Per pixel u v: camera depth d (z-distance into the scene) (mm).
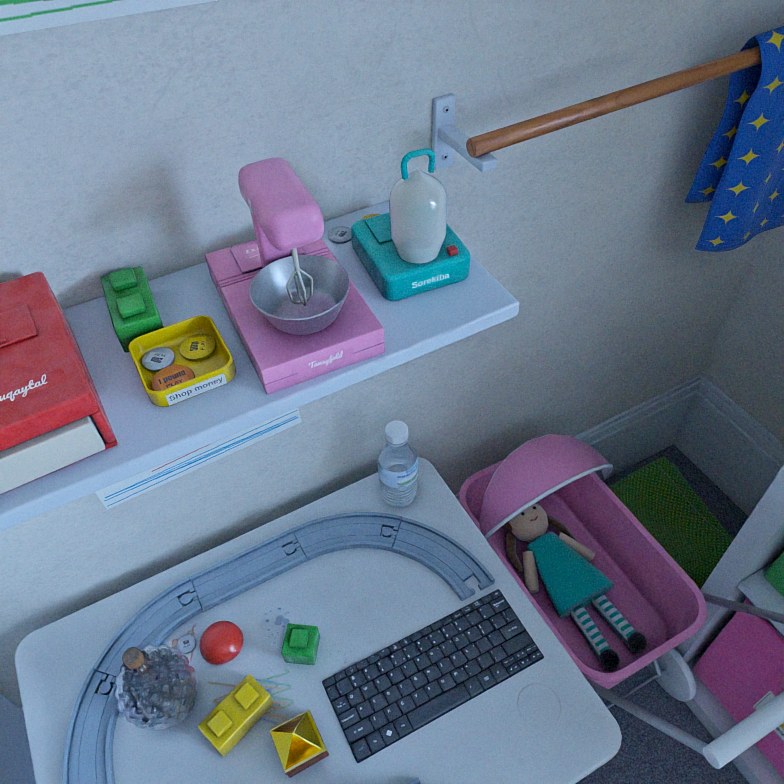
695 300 1266
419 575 946
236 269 649
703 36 839
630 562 1138
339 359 591
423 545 967
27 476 520
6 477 510
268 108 635
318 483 1071
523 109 779
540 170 856
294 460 1003
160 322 616
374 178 743
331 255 658
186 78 583
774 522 887
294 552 972
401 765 792
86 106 560
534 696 836
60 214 607
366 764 794
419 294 662
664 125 911
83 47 532
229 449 917
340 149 700
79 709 837
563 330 1119
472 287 666
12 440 498
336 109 669
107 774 786
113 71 553
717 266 1223
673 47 827
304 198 510
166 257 685
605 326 1174
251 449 940
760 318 1298
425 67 685
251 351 577
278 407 583
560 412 1300
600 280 1076
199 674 868
